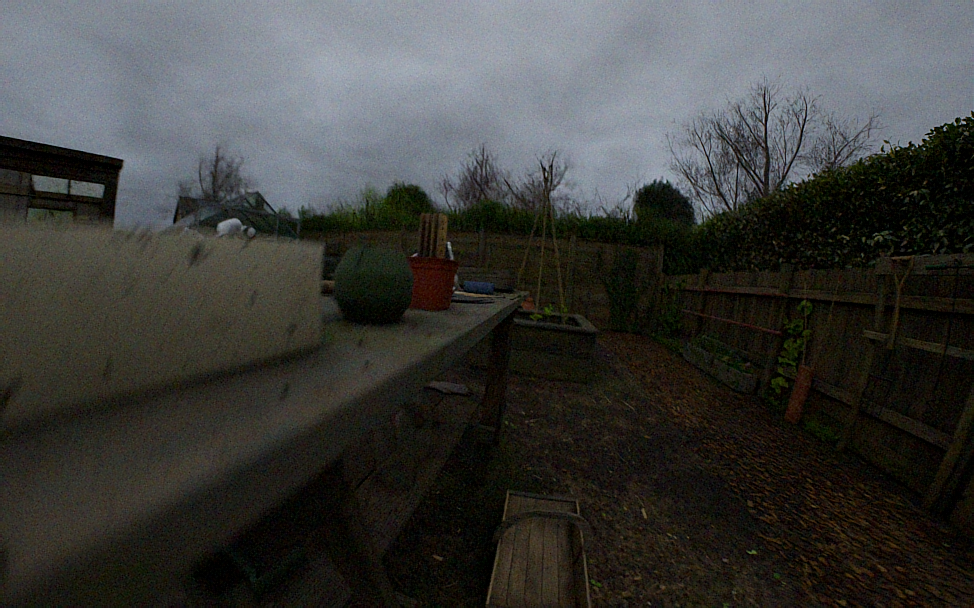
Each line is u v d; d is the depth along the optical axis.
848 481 0.507
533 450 1.251
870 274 0.698
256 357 0.108
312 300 0.139
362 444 0.750
